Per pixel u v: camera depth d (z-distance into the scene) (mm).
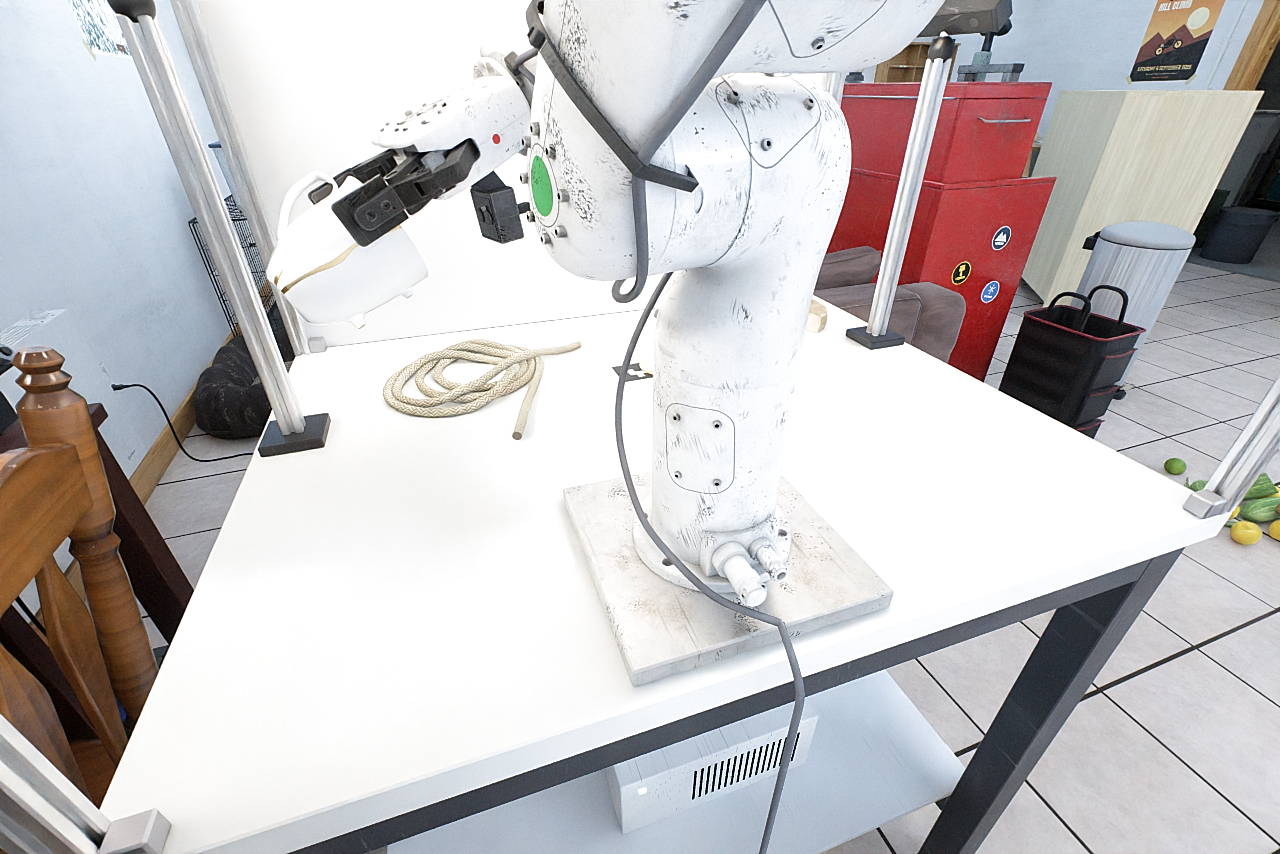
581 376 735
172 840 282
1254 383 2471
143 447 1677
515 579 432
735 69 206
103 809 295
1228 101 2456
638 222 227
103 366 1705
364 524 487
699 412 342
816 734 896
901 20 206
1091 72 4452
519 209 480
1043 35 4730
